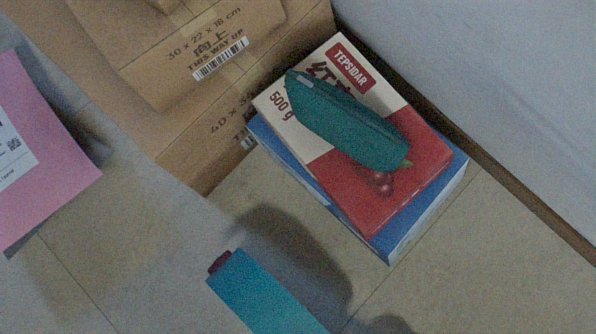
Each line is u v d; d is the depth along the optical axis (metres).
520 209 1.161
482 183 1.179
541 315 1.088
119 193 1.154
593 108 0.724
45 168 1.084
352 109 0.889
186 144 0.966
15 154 1.085
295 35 1.035
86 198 1.149
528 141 0.944
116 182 1.162
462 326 1.077
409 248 1.128
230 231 1.132
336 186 0.954
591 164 0.838
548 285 1.108
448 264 1.118
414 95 1.176
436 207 1.120
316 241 1.128
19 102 1.132
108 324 1.064
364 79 1.026
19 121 1.113
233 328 1.067
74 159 1.101
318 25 1.083
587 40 0.633
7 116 1.116
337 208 1.008
